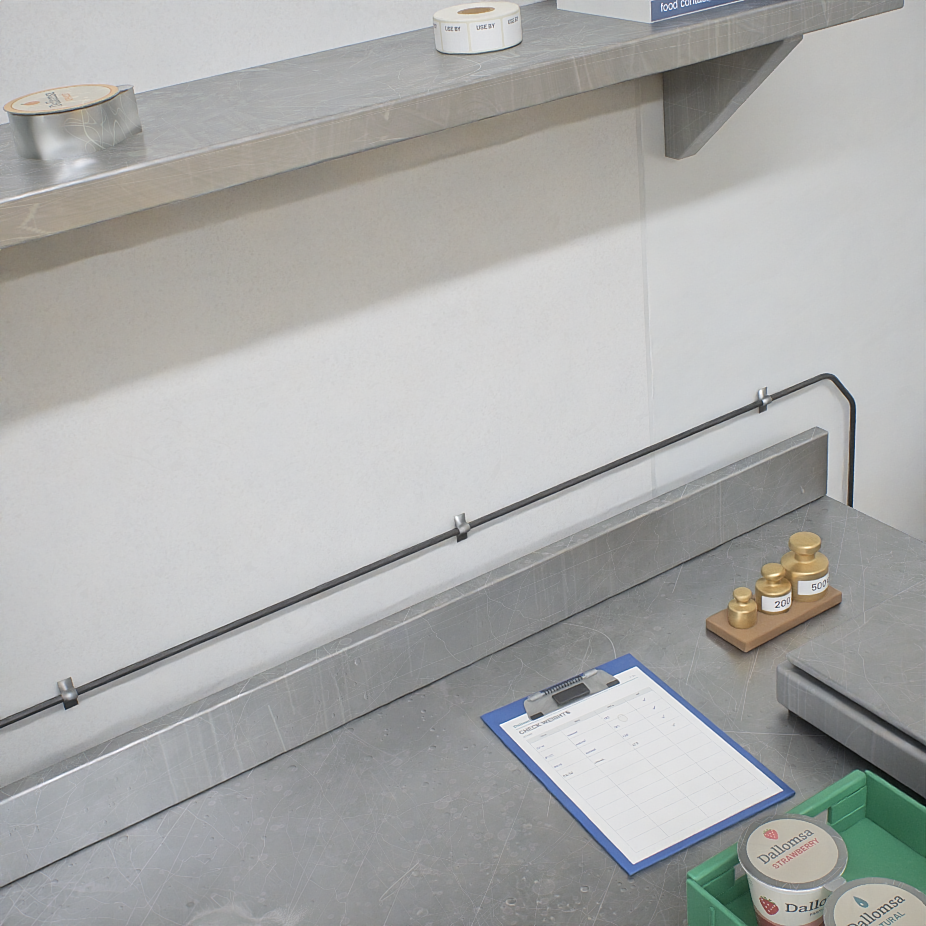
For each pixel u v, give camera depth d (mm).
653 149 1353
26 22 995
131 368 1131
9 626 1149
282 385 1214
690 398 1499
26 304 1065
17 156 916
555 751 1225
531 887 1091
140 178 872
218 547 1235
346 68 1056
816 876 959
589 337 1390
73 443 1125
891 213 1576
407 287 1251
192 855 1160
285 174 1147
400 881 1111
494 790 1194
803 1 1125
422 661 1320
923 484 1788
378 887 1107
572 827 1145
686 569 1467
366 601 1348
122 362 1125
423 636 1309
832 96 1462
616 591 1435
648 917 1052
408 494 1332
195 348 1156
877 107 1505
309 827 1176
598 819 1145
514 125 1255
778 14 1115
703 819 1133
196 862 1153
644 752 1212
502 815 1166
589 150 1311
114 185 864
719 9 1113
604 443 1451
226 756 1230
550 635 1387
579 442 1431
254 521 1246
